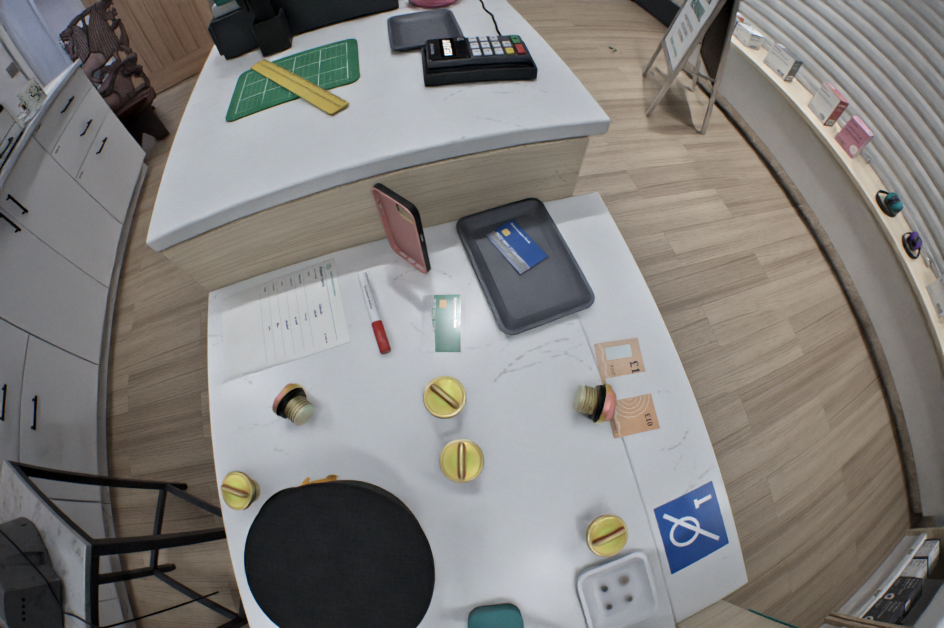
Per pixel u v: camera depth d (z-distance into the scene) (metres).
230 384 0.499
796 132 1.342
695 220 1.489
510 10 0.607
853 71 0.985
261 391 0.495
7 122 0.601
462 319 0.530
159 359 1.289
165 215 0.426
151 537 0.541
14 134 0.658
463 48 0.473
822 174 1.278
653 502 0.430
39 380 0.812
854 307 1.306
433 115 0.469
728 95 1.696
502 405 0.485
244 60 0.580
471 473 0.417
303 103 0.497
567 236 0.579
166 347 1.309
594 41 2.076
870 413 1.118
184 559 0.995
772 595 0.897
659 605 0.376
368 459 0.461
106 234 1.323
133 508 1.051
